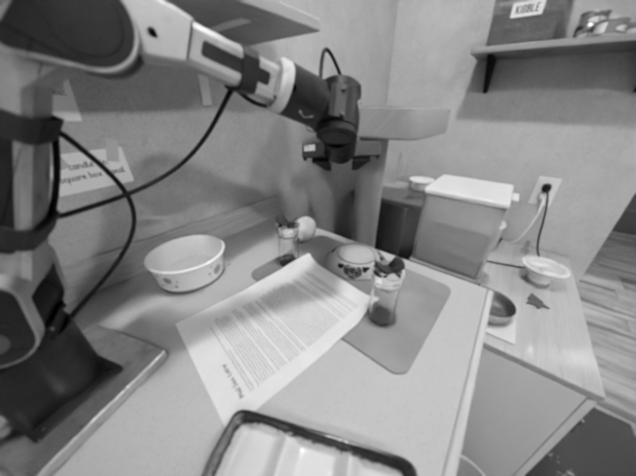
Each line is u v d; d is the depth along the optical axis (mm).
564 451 860
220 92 564
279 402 303
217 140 593
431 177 1219
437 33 998
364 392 315
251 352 363
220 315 427
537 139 932
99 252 471
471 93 1003
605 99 795
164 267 531
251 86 249
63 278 289
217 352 362
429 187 600
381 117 586
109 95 417
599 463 829
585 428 923
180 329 399
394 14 1044
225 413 290
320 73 341
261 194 753
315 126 333
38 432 253
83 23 165
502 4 858
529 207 1023
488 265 925
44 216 234
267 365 345
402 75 1132
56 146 234
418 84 1106
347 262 527
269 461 244
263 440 261
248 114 638
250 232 710
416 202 999
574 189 919
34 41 158
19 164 190
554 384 552
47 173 227
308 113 292
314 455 250
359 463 243
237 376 330
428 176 1226
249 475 236
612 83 774
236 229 700
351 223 1309
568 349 602
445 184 626
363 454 243
